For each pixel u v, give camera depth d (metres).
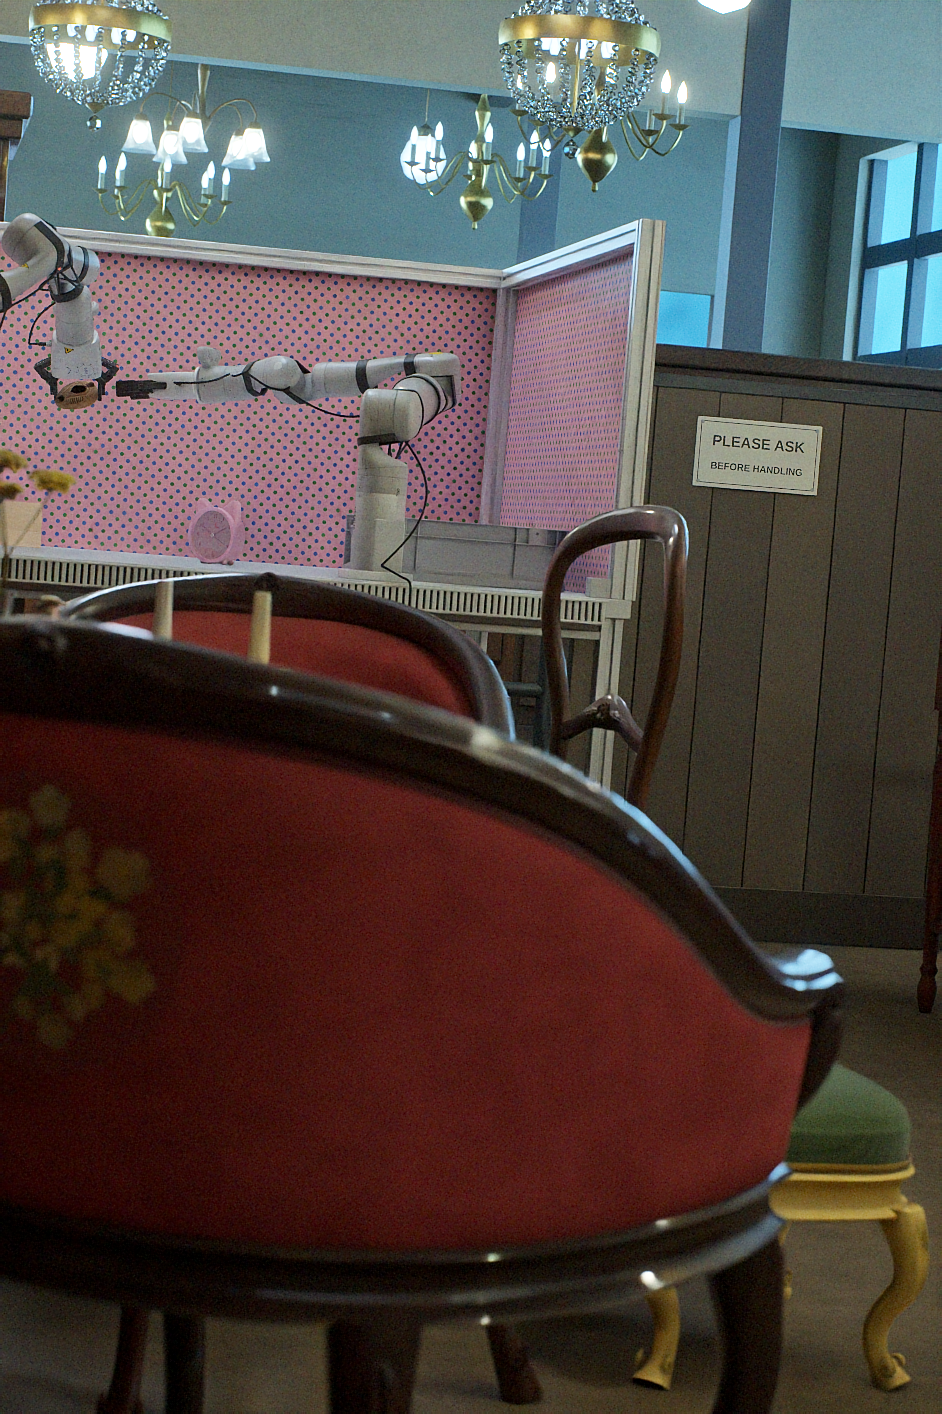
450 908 1.867
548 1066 1.924
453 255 15.196
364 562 5.305
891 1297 3.191
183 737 1.849
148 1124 1.891
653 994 1.974
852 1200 3.161
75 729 1.874
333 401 6.544
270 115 14.962
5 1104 1.938
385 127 15.079
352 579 5.283
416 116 15.106
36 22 8.708
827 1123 3.144
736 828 6.842
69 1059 1.905
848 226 15.277
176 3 9.953
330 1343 1.907
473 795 1.865
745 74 10.345
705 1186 2.087
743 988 2.070
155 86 14.840
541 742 6.747
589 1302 1.994
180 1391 2.539
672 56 10.296
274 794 1.840
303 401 5.779
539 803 1.876
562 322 6.093
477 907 1.873
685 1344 3.315
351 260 6.488
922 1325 3.480
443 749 1.841
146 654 1.845
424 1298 1.930
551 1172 1.945
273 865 1.847
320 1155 1.882
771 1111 2.163
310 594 4.136
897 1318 3.504
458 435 6.602
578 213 15.306
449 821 1.857
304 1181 1.884
